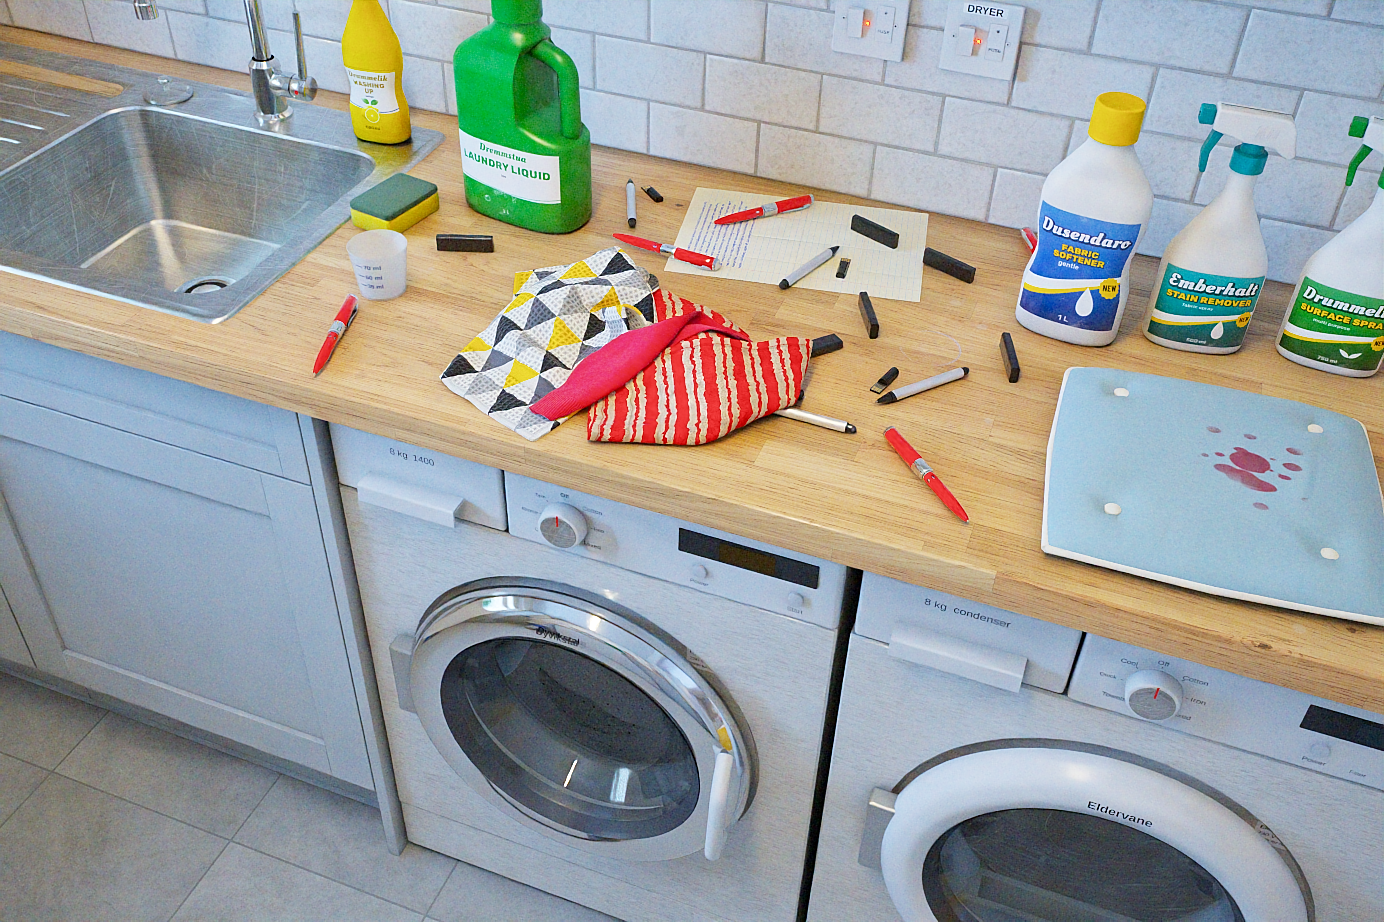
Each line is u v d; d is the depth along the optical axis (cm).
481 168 155.7
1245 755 123.9
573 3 164.7
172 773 204.4
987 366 138.4
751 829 160.3
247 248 185.5
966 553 116.0
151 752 207.4
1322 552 112.9
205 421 149.7
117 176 183.3
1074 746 132.7
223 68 191.6
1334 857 127.6
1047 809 132.5
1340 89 138.3
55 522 174.5
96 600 182.9
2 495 175.2
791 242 157.3
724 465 124.5
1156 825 127.1
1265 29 137.4
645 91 168.4
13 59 192.0
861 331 142.9
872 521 118.9
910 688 135.1
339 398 131.6
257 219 184.7
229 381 136.3
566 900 189.2
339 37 180.7
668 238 157.4
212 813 199.0
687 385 129.1
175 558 169.1
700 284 149.5
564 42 168.5
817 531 118.7
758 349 132.9
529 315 138.0
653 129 171.3
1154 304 140.3
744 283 149.9
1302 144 142.9
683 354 131.1
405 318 142.5
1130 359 140.2
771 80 161.2
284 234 184.4
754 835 160.8
